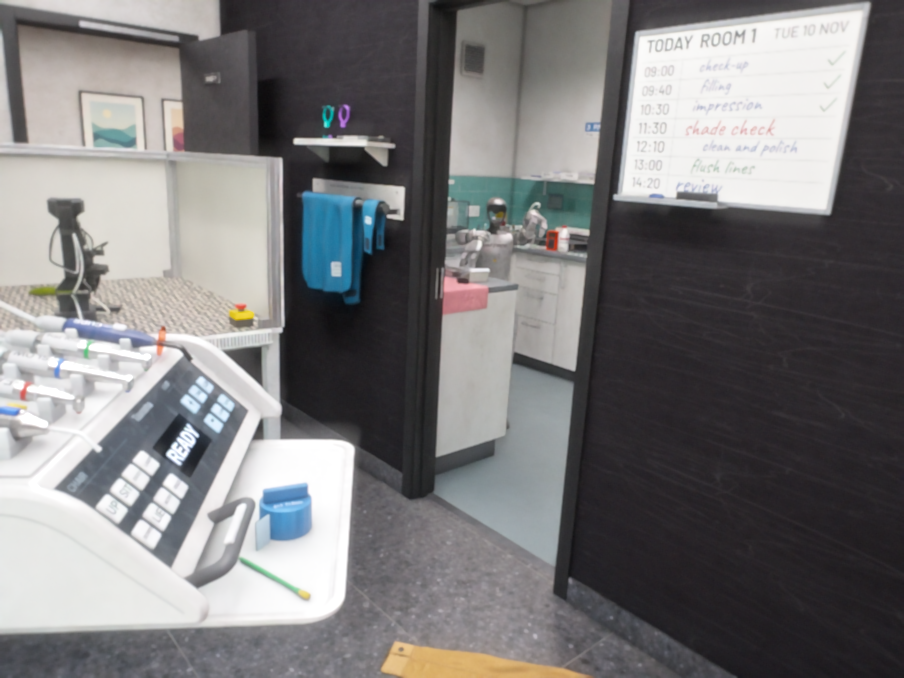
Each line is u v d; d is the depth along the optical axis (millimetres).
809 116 1592
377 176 2945
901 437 1540
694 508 1968
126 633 2124
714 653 1979
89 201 3078
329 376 3486
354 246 3053
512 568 2574
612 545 2216
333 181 3211
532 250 4912
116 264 3210
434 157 2705
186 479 725
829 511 1681
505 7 5319
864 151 1523
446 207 2808
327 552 733
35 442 620
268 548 734
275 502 759
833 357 1628
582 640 2200
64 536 531
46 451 603
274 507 748
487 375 3391
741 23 1680
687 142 1832
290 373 3817
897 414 1540
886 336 1537
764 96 1664
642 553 2129
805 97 1594
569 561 2355
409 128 2737
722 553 1918
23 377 731
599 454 2209
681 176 1857
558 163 5404
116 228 3174
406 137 2759
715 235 1814
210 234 2980
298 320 3664
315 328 3533
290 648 2096
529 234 3368
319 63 3181
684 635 2049
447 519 2904
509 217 5859
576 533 2330
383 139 2795
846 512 1651
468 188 5474
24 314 857
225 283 2906
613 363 2120
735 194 1750
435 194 2738
